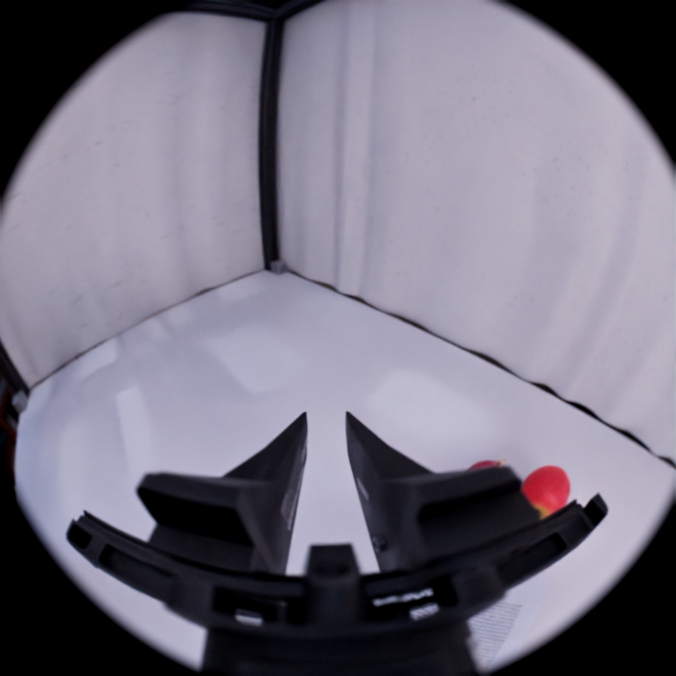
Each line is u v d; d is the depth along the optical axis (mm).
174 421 325
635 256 195
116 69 147
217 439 314
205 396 375
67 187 238
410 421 361
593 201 219
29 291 237
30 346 264
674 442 153
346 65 347
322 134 501
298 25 316
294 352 482
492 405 382
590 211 230
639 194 147
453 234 427
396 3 177
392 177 445
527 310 391
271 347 490
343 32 289
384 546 59
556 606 85
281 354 475
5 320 183
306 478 282
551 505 170
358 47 303
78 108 142
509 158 288
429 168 397
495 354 479
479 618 114
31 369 275
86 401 308
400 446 326
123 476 225
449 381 431
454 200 395
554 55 109
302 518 238
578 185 226
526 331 403
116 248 416
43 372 309
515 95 213
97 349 435
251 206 684
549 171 256
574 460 265
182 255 584
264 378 421
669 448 164
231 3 171
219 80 371
